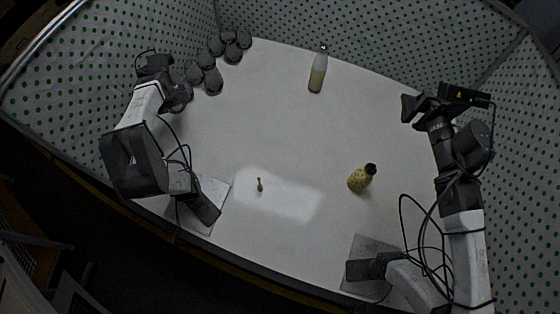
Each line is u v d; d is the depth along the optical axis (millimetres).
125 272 1311
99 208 1497
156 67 506
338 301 601
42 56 349
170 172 470
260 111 880
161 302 1241
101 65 537
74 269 1292
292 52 1025
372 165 610
